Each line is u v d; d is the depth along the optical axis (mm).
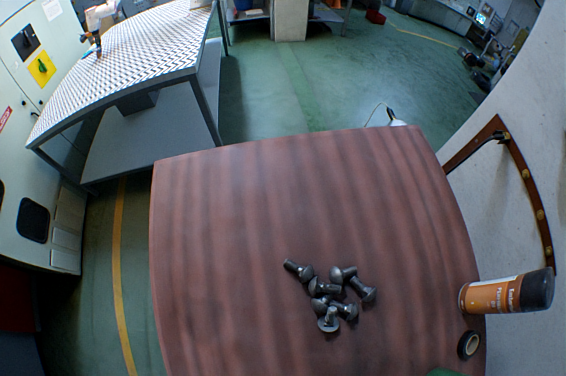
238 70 1671
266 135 1334
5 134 308
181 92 1217
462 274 277
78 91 563
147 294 887
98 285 864
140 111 1154
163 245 301
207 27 740
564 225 103
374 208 335
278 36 1865
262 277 287
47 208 671
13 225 372
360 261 298
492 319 260
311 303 271
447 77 1912
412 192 349
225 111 1432
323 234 316
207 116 782
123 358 684
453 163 423
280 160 372
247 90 1537
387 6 3373
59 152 804
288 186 350
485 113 287
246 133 1341
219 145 972
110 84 544
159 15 917
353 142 394
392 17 2871
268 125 1372
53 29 442
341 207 336
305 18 1692
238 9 1778
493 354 208
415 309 259
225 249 303
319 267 294
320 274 290
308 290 280
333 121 1403
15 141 398
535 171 181
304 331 253
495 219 301
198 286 277
